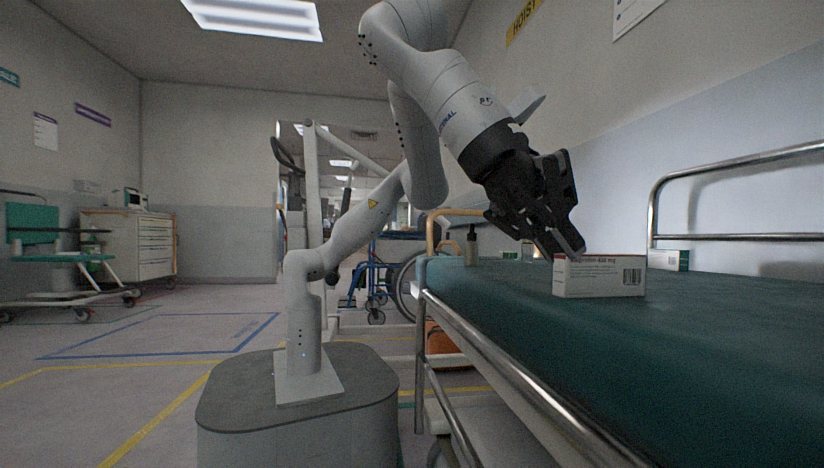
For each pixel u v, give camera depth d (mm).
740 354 172
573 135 1351
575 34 1346
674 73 913
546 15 1565
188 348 1864
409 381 1483
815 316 263
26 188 2739
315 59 3579
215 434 612
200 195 4257
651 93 985
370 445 718
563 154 291
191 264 4268
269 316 2642
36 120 2811
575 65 1344
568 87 1388
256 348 1884
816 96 625
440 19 359
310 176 1595
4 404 1225
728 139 775
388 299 3468
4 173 2570
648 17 999
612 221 1133
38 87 2829
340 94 4444
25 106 2723
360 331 1935
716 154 801
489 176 358
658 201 861
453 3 2694
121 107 3796
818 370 149
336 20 2930
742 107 747
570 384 280
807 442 131
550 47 1528
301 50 3411
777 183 682
